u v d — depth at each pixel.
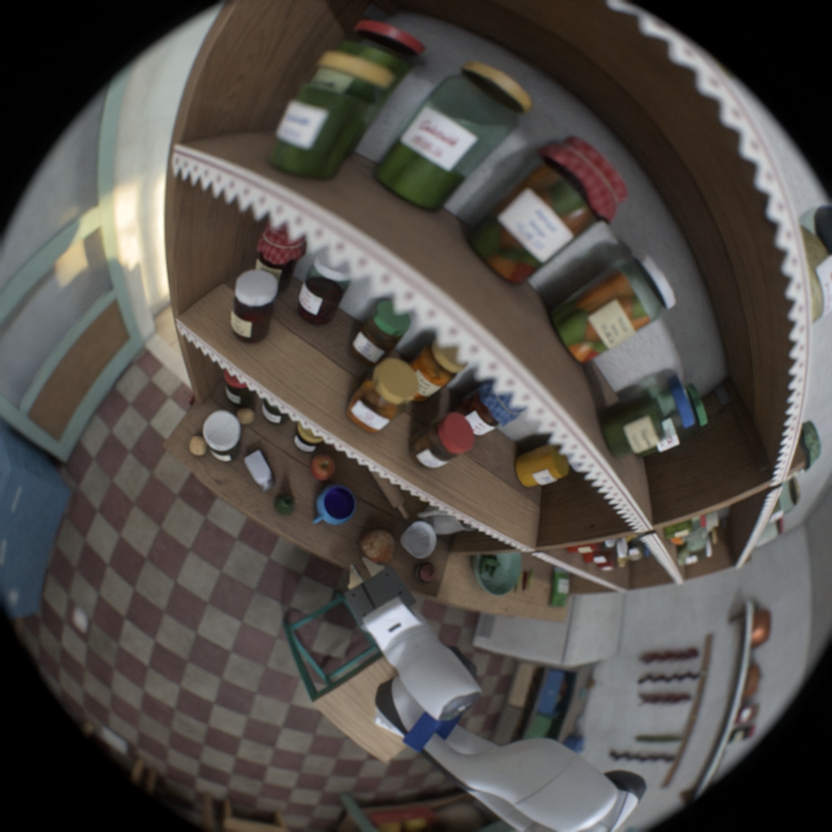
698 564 0.611
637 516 0.329
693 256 0.205
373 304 0.484
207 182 0.122
